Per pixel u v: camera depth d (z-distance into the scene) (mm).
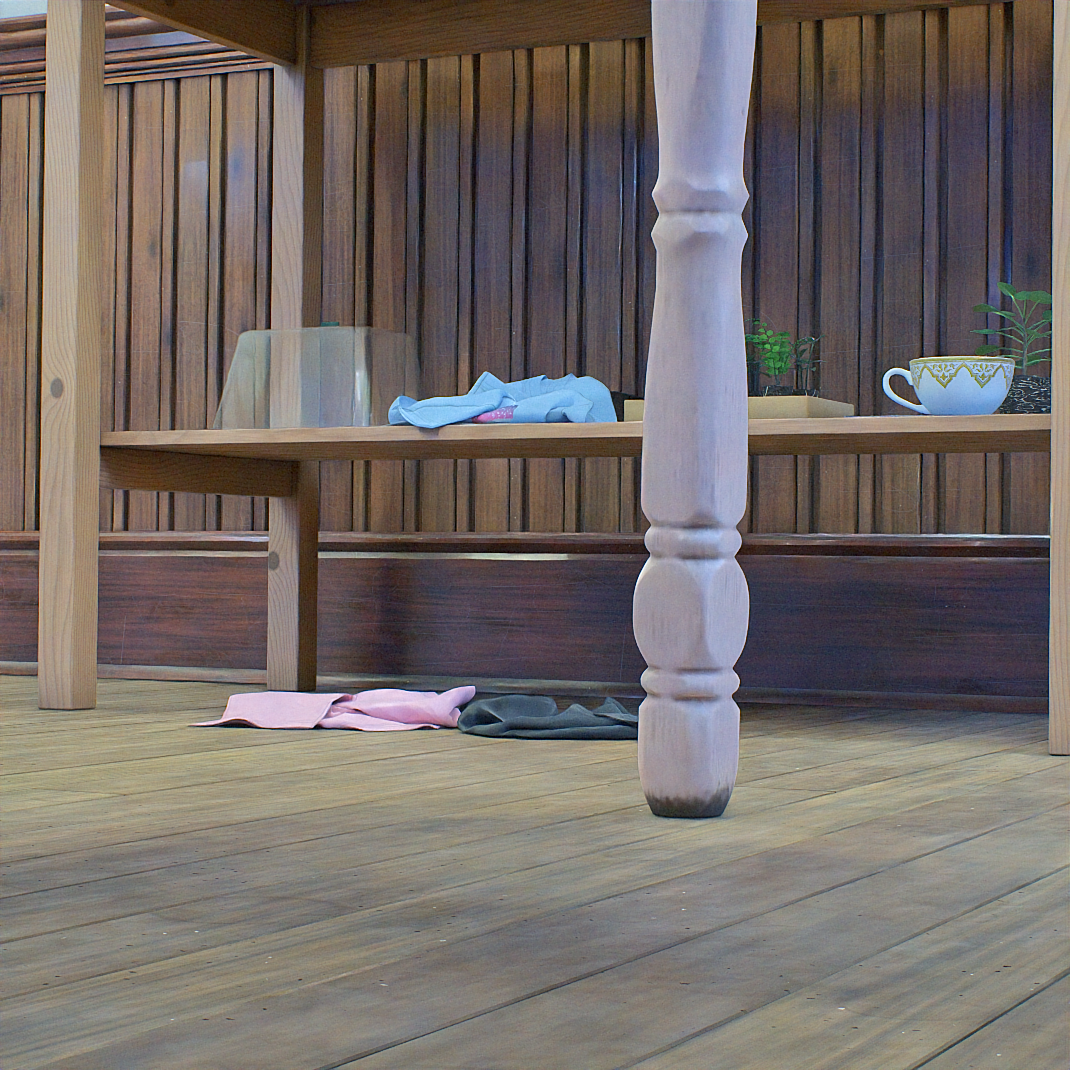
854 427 2179
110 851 1309
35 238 3285
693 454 1493
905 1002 880
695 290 1493
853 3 2614
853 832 1439
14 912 1080
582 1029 824
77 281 2514
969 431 2131
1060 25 2045
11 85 3299
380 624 3018
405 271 3021
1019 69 2664
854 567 2736
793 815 1536
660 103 1505
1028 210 2658
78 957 962
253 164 3123
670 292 1501
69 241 2517
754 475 2814
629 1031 822
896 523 2723
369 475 3051
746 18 1501
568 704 2717
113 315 3222
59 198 2524
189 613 3149
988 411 2249
